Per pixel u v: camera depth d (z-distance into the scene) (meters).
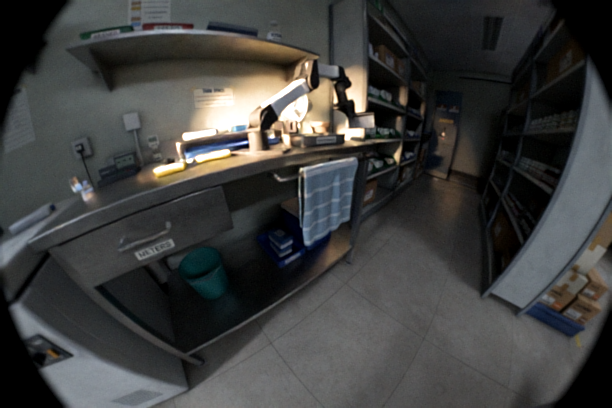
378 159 1.737
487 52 1.344
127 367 0.195
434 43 1.784
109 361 0.154
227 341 0.647
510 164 0.942
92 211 0.165
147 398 0.229
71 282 0.162
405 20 1.410
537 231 0.412
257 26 0.633
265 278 0.836
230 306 0.666
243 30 0.472
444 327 0.634
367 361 0.568
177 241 0.318
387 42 1.036
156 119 0.551
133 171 0.392
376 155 1.855
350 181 0.588
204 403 0.352
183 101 0.604
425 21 1.290
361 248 1.312
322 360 0.592
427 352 0.542
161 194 0.260
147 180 0.311
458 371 0.404
